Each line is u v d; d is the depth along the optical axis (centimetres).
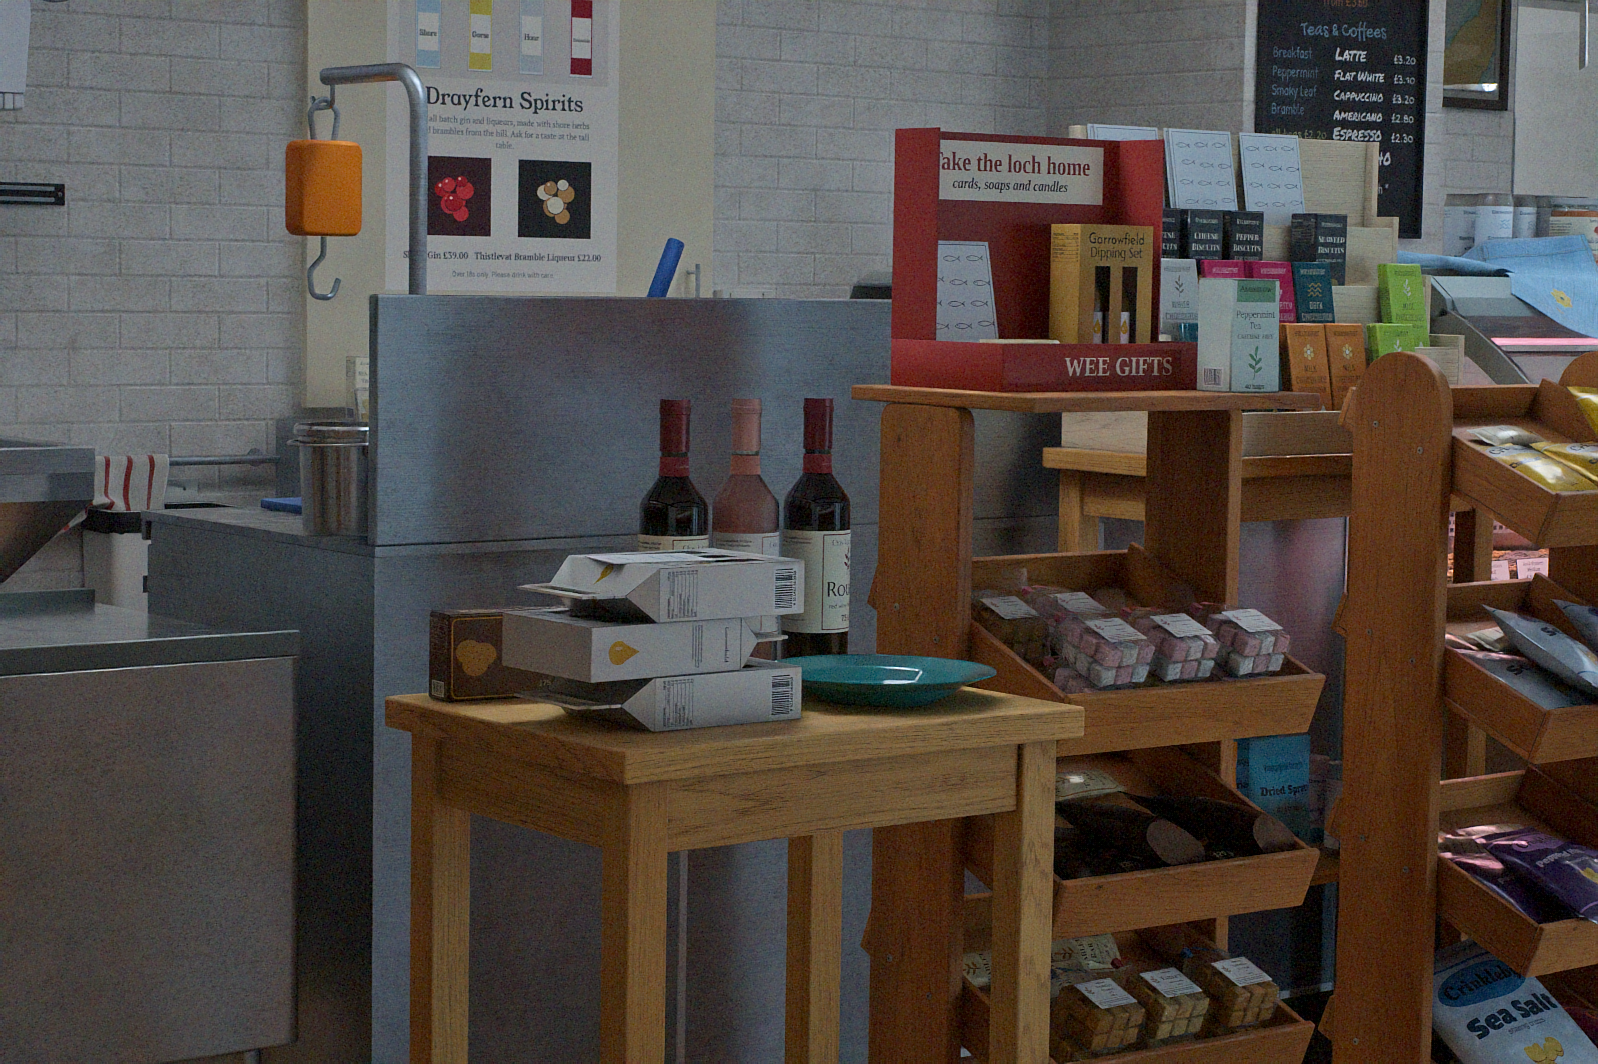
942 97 781.3
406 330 378.8
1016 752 322.5
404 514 380.6
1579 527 401.1
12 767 356.5
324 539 388.0
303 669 393.4
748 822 302.1
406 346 379.0
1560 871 409.2
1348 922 422.6
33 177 637.6
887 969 373.0
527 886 396.1
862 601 425.7
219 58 660.7
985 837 361.1
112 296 650.1
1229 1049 367.7
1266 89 751.1
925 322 369.2
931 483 363.1
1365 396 416.7
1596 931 408.1
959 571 360.0
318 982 393.4
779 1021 422.5
